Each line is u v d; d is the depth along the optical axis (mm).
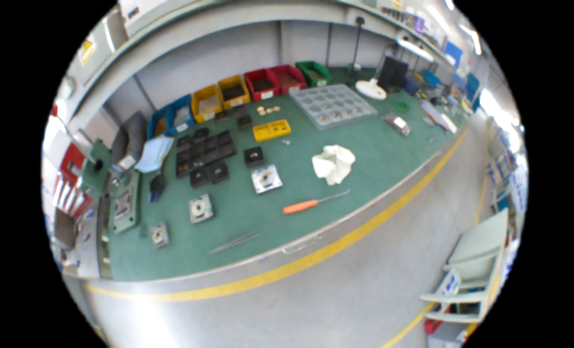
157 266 252
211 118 499
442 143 422
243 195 346
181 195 351
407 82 578
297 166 379
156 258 263
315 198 336
